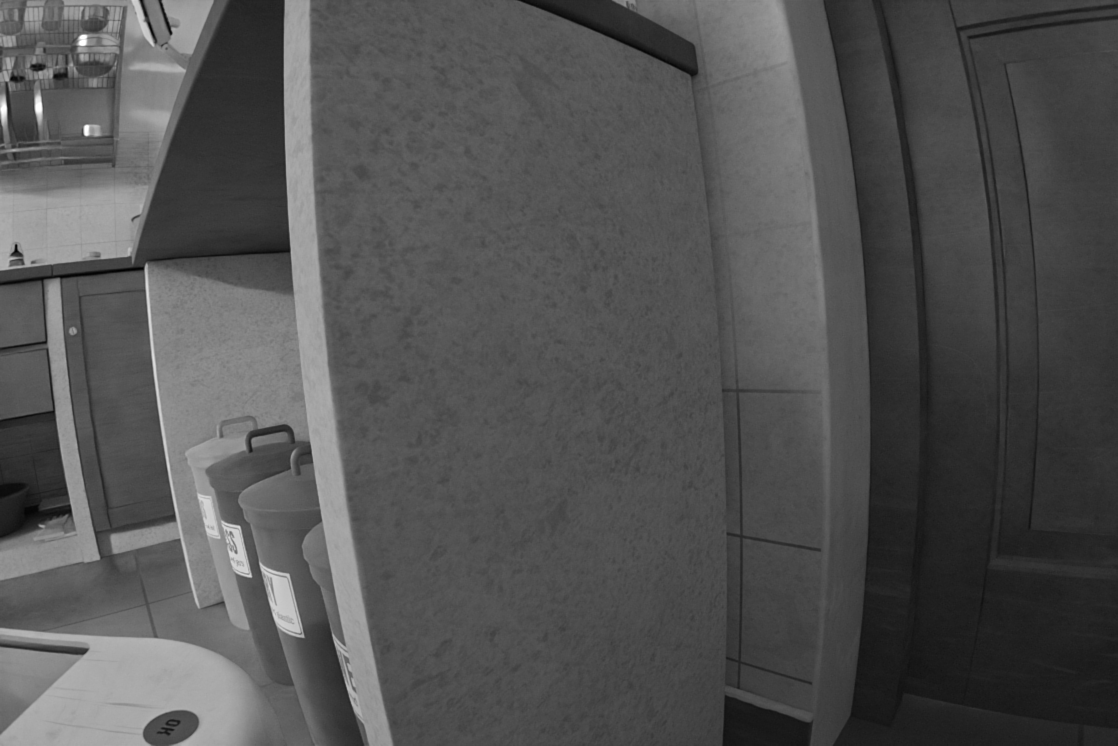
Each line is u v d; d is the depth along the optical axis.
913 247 0.549
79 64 1.592
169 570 1.388
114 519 1.487
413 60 0.320
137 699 0.228
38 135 1.495
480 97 0.356
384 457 0.313
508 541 0.375
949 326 0.572
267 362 1.287
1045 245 0.472
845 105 0.573
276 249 1.260
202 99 0.444
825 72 0.536
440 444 0.339
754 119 0.511
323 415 0.306
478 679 0.357
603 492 0.441
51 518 1.593
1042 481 0.499
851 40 0.549
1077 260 0.445
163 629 1.049
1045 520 0.497
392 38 0.309
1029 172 0.471
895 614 0.597
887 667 0.605
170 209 0.761
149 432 1.581
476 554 0.357
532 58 0.387
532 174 0.388
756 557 0.573
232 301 1.224
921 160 0.566
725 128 0.536
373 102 0.303
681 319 0.514
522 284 0.382
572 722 0.421
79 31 1.707
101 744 0.188
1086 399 0.453
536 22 0.390
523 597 0.384
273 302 1.294
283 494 0.648
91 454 1.443
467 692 0.351
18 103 1.570
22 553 1.290
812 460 0.516
